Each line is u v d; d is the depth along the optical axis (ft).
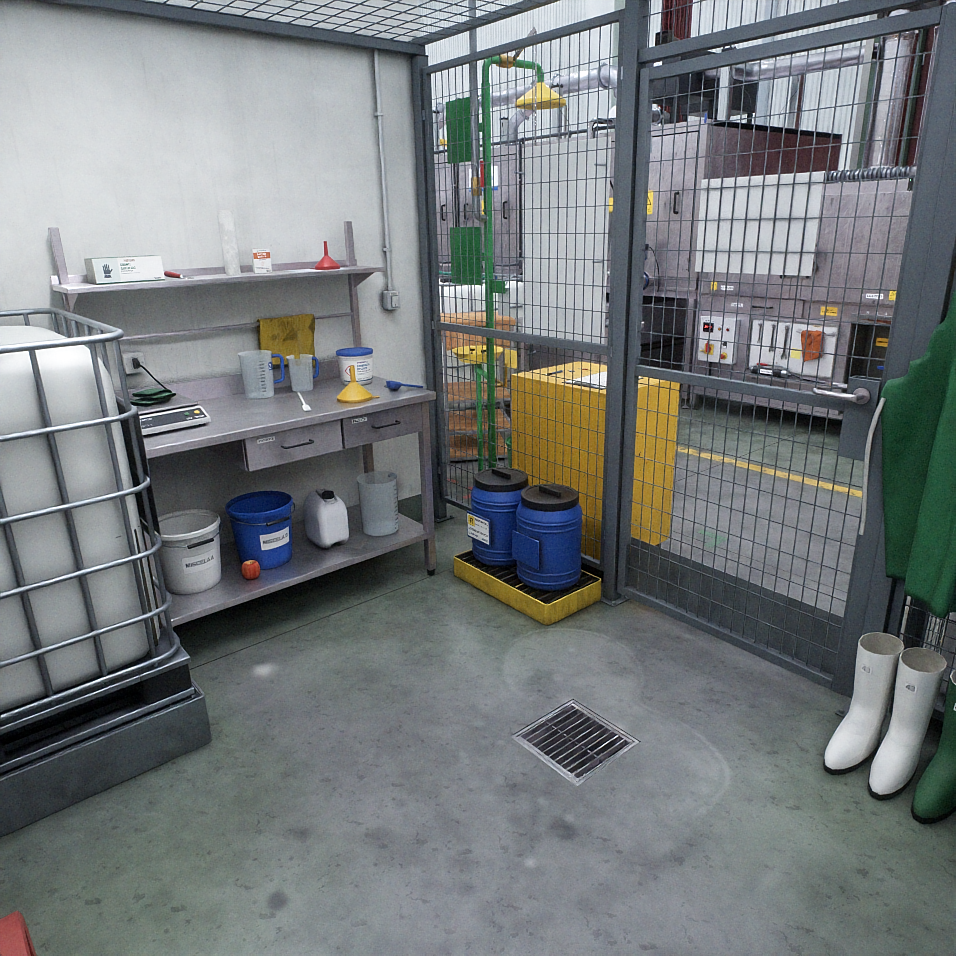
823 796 6.907
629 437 9.599
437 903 5.917
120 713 7.270
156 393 9.124
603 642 9.509
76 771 6.964
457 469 16.317
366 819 6.770
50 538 6.495
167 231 9.568
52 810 6.905
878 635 7.372
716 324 19.415
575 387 10.519
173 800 7.052
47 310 8.633
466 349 13.478
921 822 6.556
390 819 6.764
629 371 9.347
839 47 26.336
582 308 10.068
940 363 6.448
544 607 9.843
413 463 13.133
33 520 6.372
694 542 12.365
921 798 6.583
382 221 11.561
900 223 15.551
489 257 11.594
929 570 6.643
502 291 10.924
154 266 8.903
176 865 6.330
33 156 8.451
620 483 9.916
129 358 9.454
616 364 9.422
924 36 24.400
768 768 7.273
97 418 6.555
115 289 8.511
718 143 18.933
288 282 10.803
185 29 9.140
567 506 9.791
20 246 8.578
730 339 19.199
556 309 10.151
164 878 6.206
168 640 7.831
